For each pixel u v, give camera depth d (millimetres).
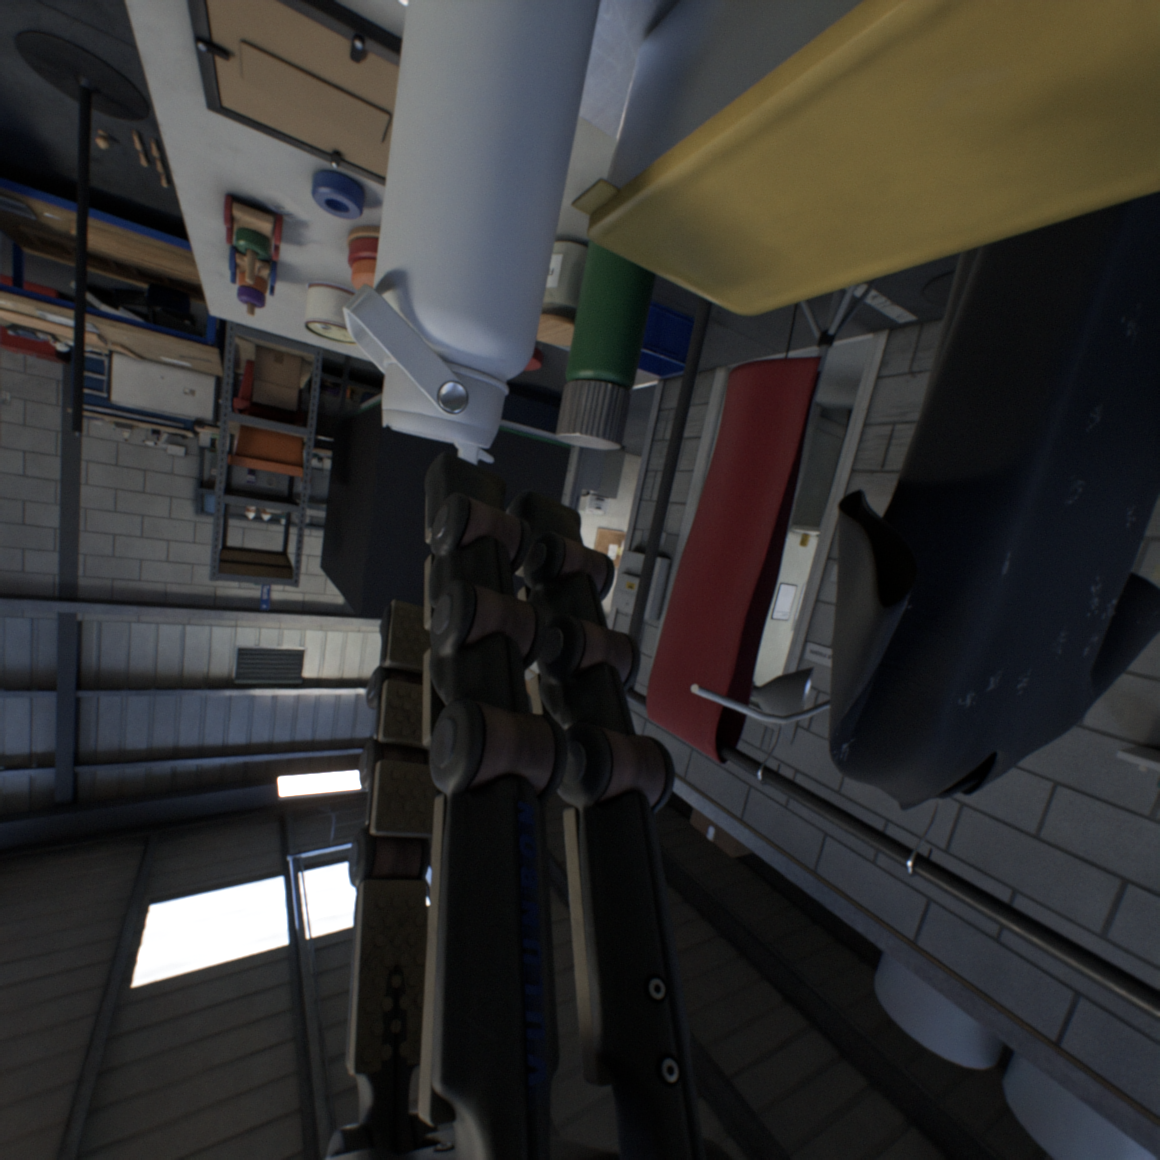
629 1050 73
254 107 463
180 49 424
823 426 4108
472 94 222
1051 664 567
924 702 449
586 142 450
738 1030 4361
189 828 6071
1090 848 1780
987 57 174
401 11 358
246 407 3113
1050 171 215
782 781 740
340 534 3269
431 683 97
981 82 183
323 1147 3140
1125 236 419
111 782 5709
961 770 516
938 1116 3697
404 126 236
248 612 5665
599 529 7602
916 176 230
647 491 3895
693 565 873
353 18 365
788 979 4728
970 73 180
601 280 514
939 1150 3632
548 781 84
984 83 183
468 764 76
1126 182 214
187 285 3007
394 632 173
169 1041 3802
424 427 268
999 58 174
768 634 4416
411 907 134
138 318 4041
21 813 5203
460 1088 60
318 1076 3510
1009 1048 4246
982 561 420
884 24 168
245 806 6136
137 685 5609
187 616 5410
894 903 2282
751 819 2931
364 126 459
